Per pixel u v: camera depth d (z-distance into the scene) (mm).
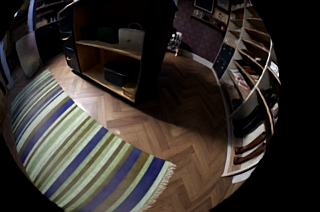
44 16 764
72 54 792
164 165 451
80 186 235
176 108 844
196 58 1997
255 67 434
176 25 1769
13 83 590
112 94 886
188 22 1560
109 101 820
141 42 473
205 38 1566
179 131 663
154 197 253
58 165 291
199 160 450
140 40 468
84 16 577
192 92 1053
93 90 891
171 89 1044
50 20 1017
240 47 675
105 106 774
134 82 775
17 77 764
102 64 1099
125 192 282
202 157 465
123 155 493
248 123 422
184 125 707
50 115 569
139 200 232
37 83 805
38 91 714
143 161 473
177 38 1645
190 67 1616
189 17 1460
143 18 568
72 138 499
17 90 561
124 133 621
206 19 1245
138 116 744
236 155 293
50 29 1007
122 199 230
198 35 1628
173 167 437
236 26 761
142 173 406
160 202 208
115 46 556
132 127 665
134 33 454
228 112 745
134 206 183
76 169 333
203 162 427
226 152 429
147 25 342
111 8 601
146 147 557
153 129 669
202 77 1406
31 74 871
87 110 712
